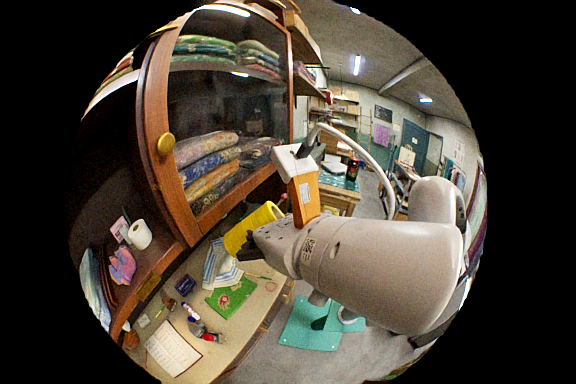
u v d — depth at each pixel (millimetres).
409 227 52
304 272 111
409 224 55
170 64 73
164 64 57
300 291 1177
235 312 389
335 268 79
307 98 1544
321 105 2436
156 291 370
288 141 563
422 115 1553
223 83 285
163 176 159
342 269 74
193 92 285
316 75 1626
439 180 53
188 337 249
